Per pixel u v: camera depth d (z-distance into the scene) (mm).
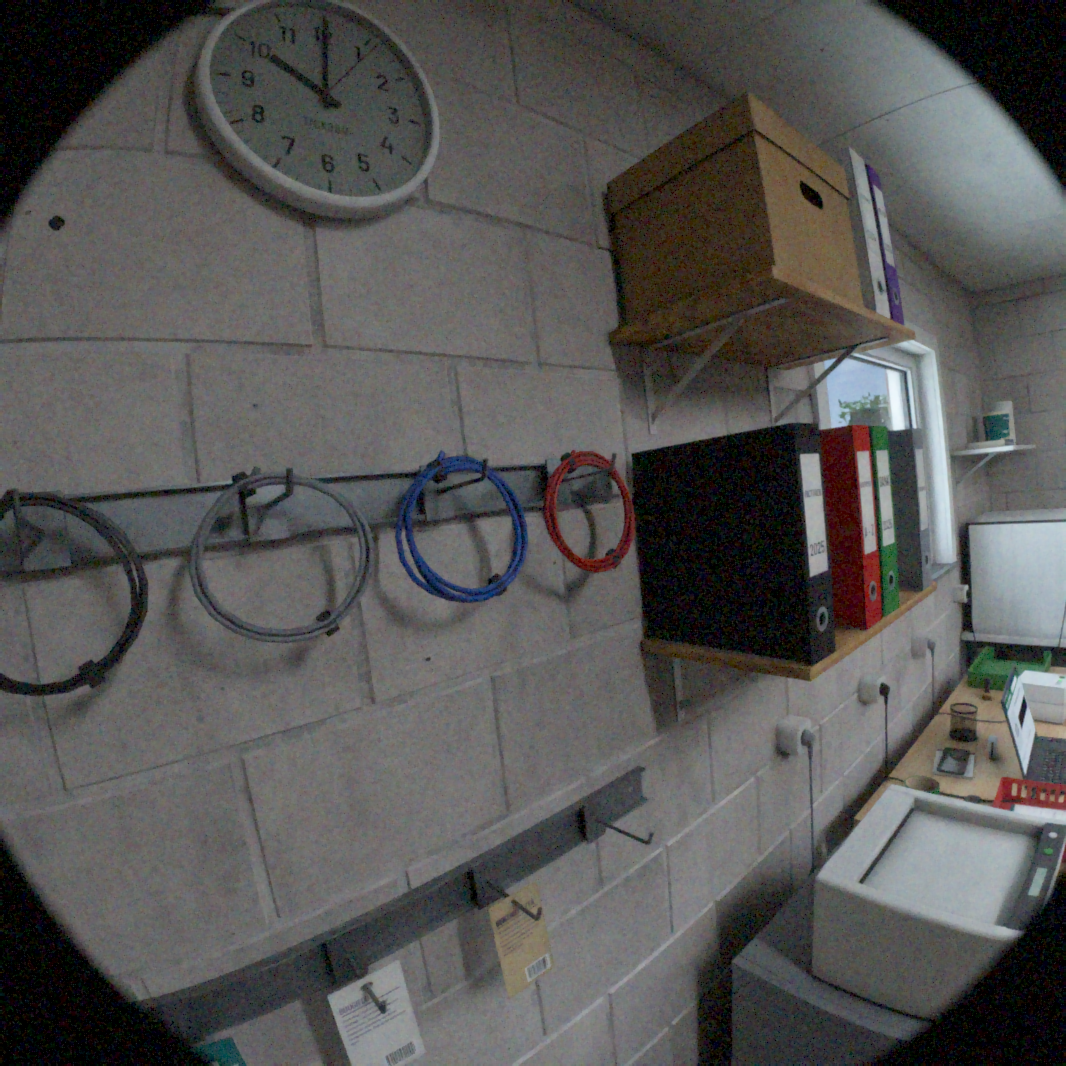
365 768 623
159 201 496
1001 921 655
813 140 1353
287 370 581
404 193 627
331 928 584
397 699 657
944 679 2129
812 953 848
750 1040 899
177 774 503
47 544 424
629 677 907
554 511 696
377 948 614
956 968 645
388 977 540
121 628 477
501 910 635
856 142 1358
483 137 749
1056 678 1524
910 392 2150
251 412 558
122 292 478
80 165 442
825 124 1279
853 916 783
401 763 652
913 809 983
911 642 1827
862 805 1550
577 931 822
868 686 1499
